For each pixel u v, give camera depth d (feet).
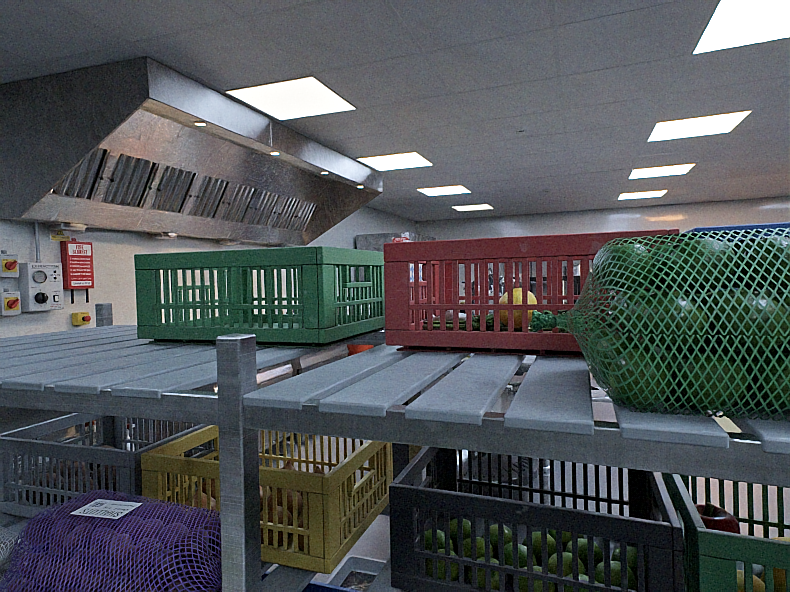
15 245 9.700
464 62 8.510
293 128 11.976
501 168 17.036
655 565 2.199
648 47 8.206
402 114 11.119
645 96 10.466
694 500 2.986
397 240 22.861
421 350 2.570
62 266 10.497
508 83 9.493
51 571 2.327
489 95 10.089
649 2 6.860
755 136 14.002
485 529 2.462
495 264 2.391
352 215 23.675
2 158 9.277
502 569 2.435
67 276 10.463
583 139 13.637
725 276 1.333
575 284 23.174
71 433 10.703
